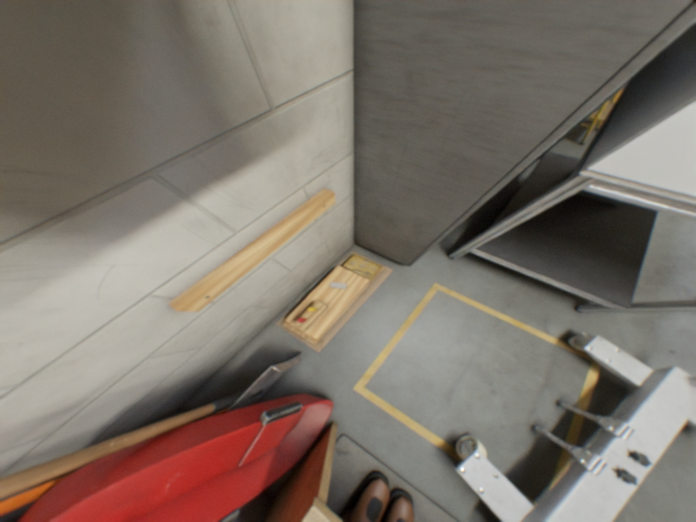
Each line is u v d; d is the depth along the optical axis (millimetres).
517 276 1173
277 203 473
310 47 294
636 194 498
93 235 252
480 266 1212
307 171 476
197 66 220
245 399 685
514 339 1010
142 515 475
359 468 799
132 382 522
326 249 966
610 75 240
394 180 586
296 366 986
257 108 296
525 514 634
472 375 942
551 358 964
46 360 315
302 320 822
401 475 788
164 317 448
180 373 694
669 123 365
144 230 293
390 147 490
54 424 418
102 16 161
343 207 778
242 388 949
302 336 1015
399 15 284
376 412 887
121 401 543
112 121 202
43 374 327
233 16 215
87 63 170
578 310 1047
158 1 175
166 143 245
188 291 438
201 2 193
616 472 639
